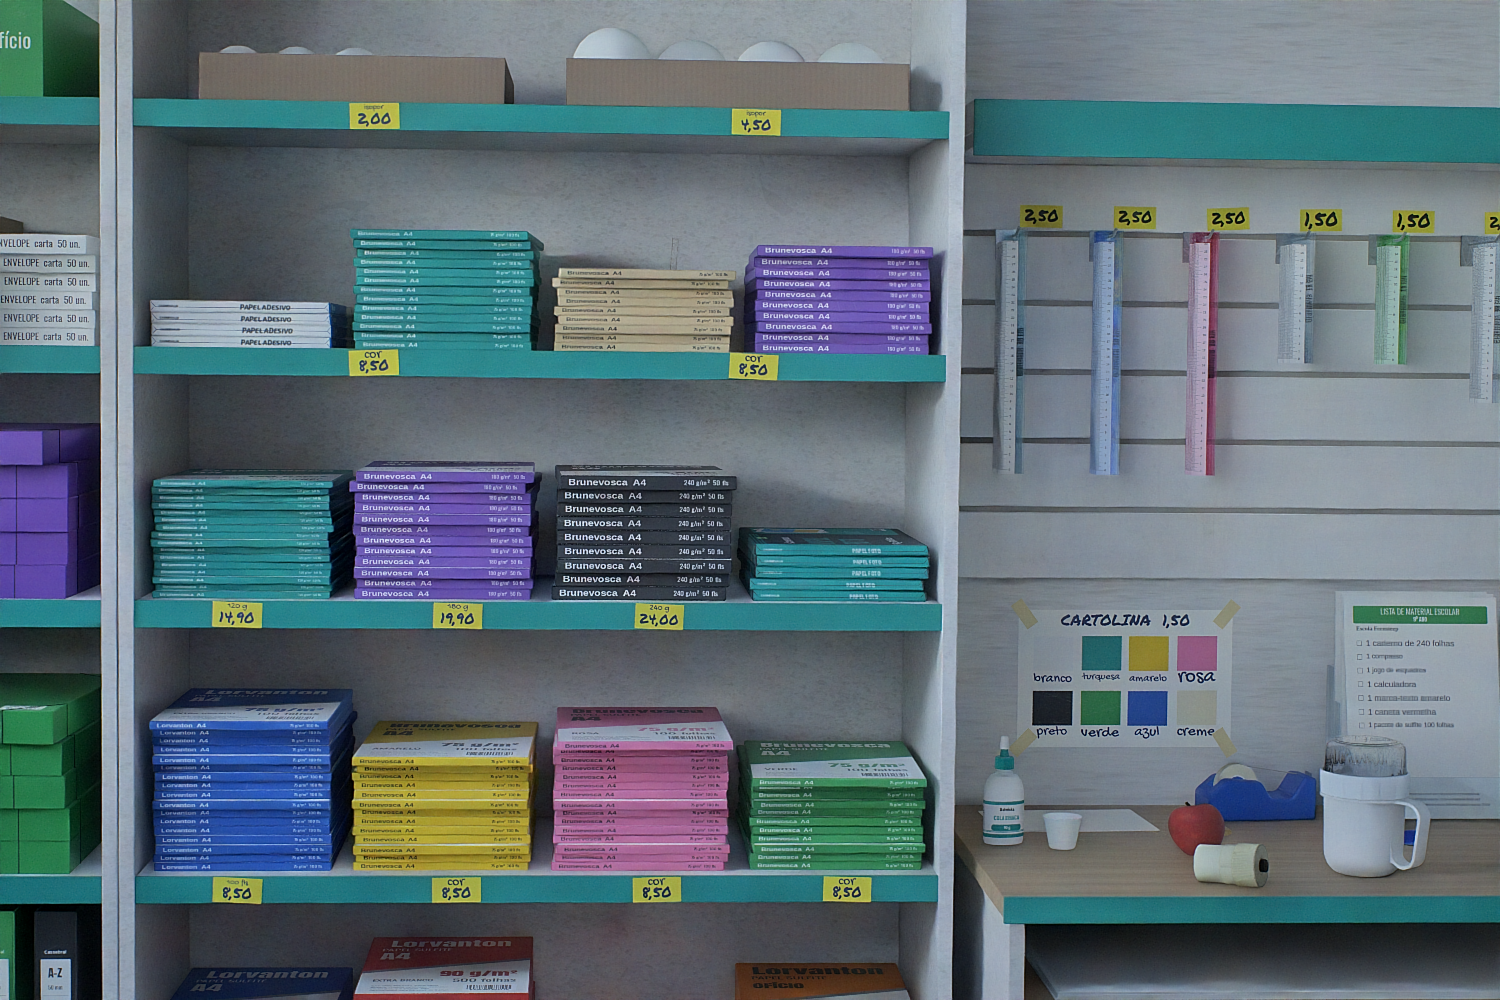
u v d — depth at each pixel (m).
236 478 3.007
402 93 2.979
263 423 3.335
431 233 2.961
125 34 2.914
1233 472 3.407
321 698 3.179
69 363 2.932
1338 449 3.414
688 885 3.008
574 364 2.967
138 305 2.965
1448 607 3.376
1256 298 3.396
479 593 3.009
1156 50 3.390
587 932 3.397
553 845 3.189
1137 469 3.399
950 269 2.984
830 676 3.398
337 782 3.090
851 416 3.380
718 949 3.409
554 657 3.375
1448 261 3.408
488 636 3.368
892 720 3.406
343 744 3.176
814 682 3.397
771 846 3.038
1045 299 3.380
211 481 2.964
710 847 3.035
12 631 3.331
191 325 2.968
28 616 2.945
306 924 3.374
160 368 2.939
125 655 2.952
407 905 3.381
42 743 2.945
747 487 3.377
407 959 3.186
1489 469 3.427
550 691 3.377
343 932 3.378
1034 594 3.420
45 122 2.916
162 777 2.995
